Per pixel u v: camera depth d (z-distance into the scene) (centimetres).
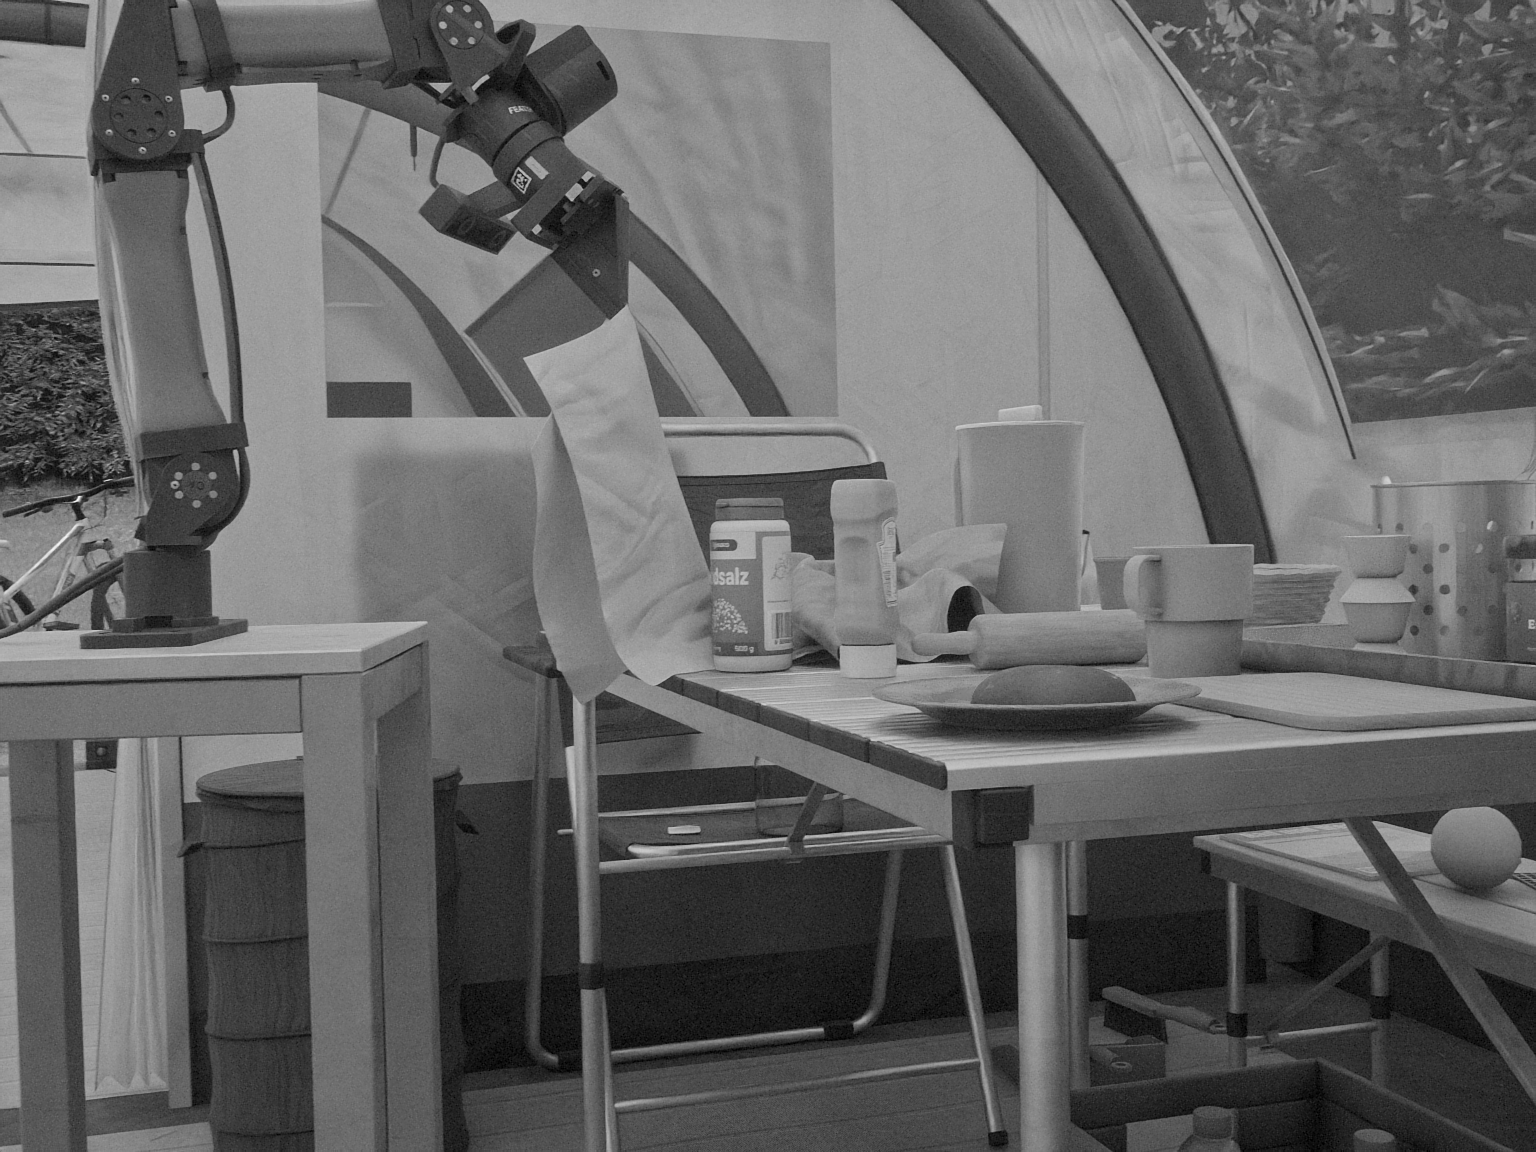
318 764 109.0
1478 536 120.7
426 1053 139.9
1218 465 286.9
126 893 246.3
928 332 275.9
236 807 207.2
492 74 136.1
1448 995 264.0
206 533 125.6
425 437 252.2
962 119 276.8
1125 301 284.5
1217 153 250.6
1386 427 250.0
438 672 253.6
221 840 209.3
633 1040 264.0
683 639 132.9
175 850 242.7
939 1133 226.1
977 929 280.5
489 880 256.5
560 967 259.9
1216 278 275.2
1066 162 277.6
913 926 277.3
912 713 99.3
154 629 120.0
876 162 272.4
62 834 137.5
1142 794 81.1
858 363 272.2
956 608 149.9
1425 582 122.2
